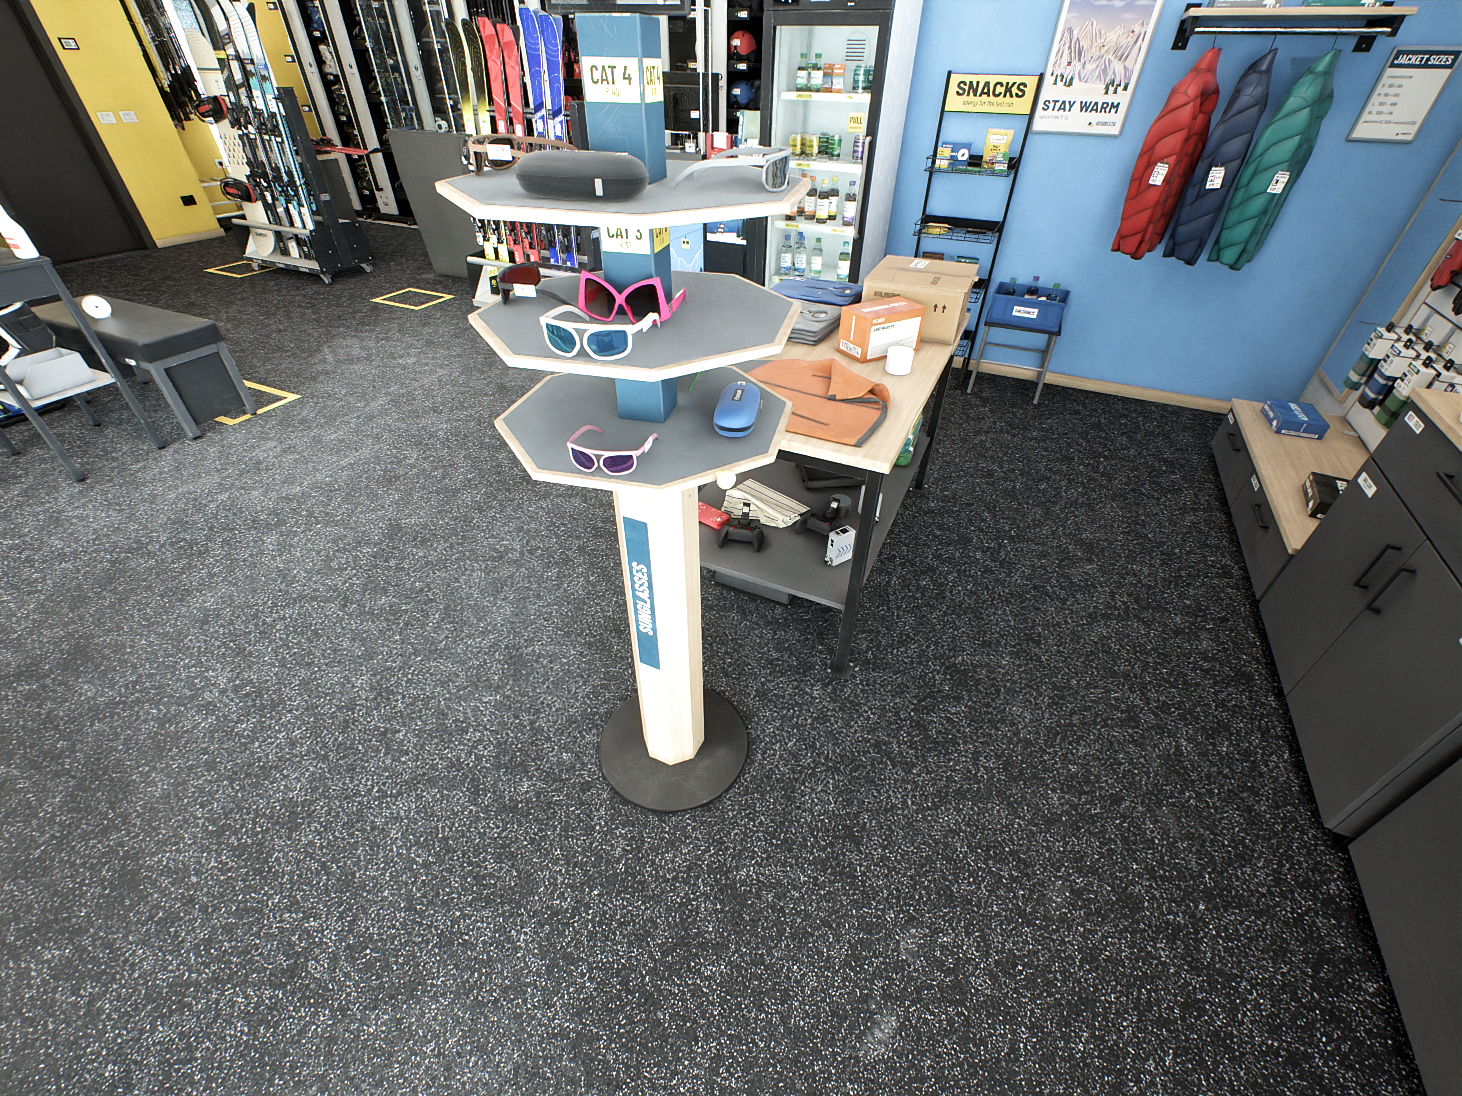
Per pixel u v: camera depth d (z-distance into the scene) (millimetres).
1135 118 3006
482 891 1446
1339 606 1729
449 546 2461
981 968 1339
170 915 1395
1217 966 1349
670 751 1645
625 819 1588
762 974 1323
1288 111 2440
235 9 4367
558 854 1516
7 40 4979
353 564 2364
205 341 3014
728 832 1566
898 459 2461
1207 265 3203
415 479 2845
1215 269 3199
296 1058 1200
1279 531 2177
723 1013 1268
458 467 2935
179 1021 1243
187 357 2974
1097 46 2911
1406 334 2491
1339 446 2601
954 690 1934
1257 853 1545
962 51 3132
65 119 5379
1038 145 3215
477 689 1907
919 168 3488
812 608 2214
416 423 3278
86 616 2125
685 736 1629
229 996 1277
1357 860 1454
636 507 1169
